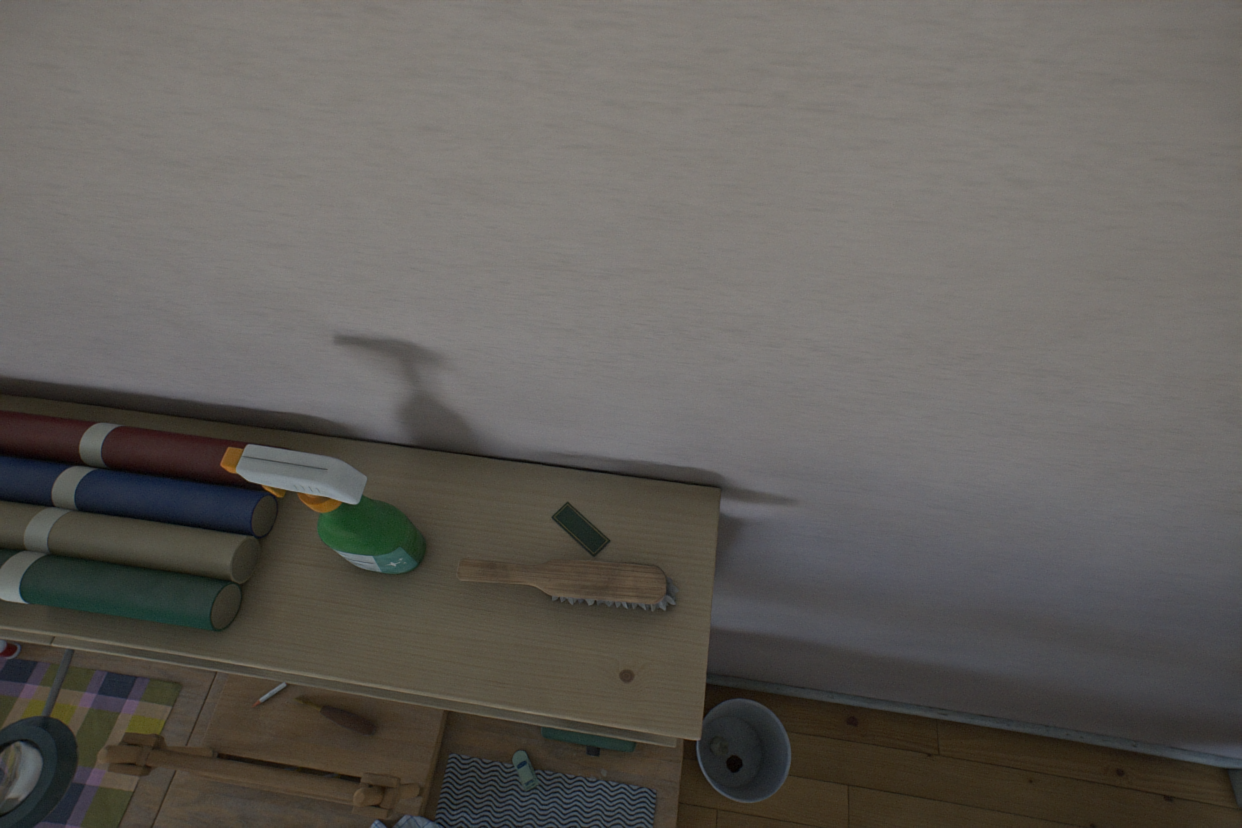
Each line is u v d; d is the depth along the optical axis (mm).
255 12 309
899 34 274
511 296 476
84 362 688
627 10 282
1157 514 629
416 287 483
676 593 667
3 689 1365
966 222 356
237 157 393
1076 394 479
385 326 537
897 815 1955
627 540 694
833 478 666
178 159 402
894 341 456
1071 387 472
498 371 575
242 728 1281
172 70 345
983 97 293
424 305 502
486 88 327
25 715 1341
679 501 713
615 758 1283
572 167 363
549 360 546
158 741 1088
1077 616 957
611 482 725
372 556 617
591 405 605
